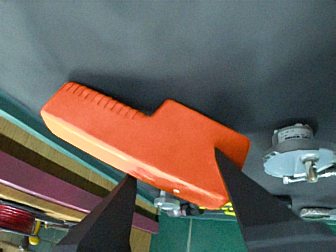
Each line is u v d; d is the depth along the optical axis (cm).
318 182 23.2
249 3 8.6
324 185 23.7
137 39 10.3
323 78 11.2
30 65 13.0
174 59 11.2
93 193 35.3
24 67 13.3
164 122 13.5
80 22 10.0
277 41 9.6
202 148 13.2
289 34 9.5
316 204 30.8
